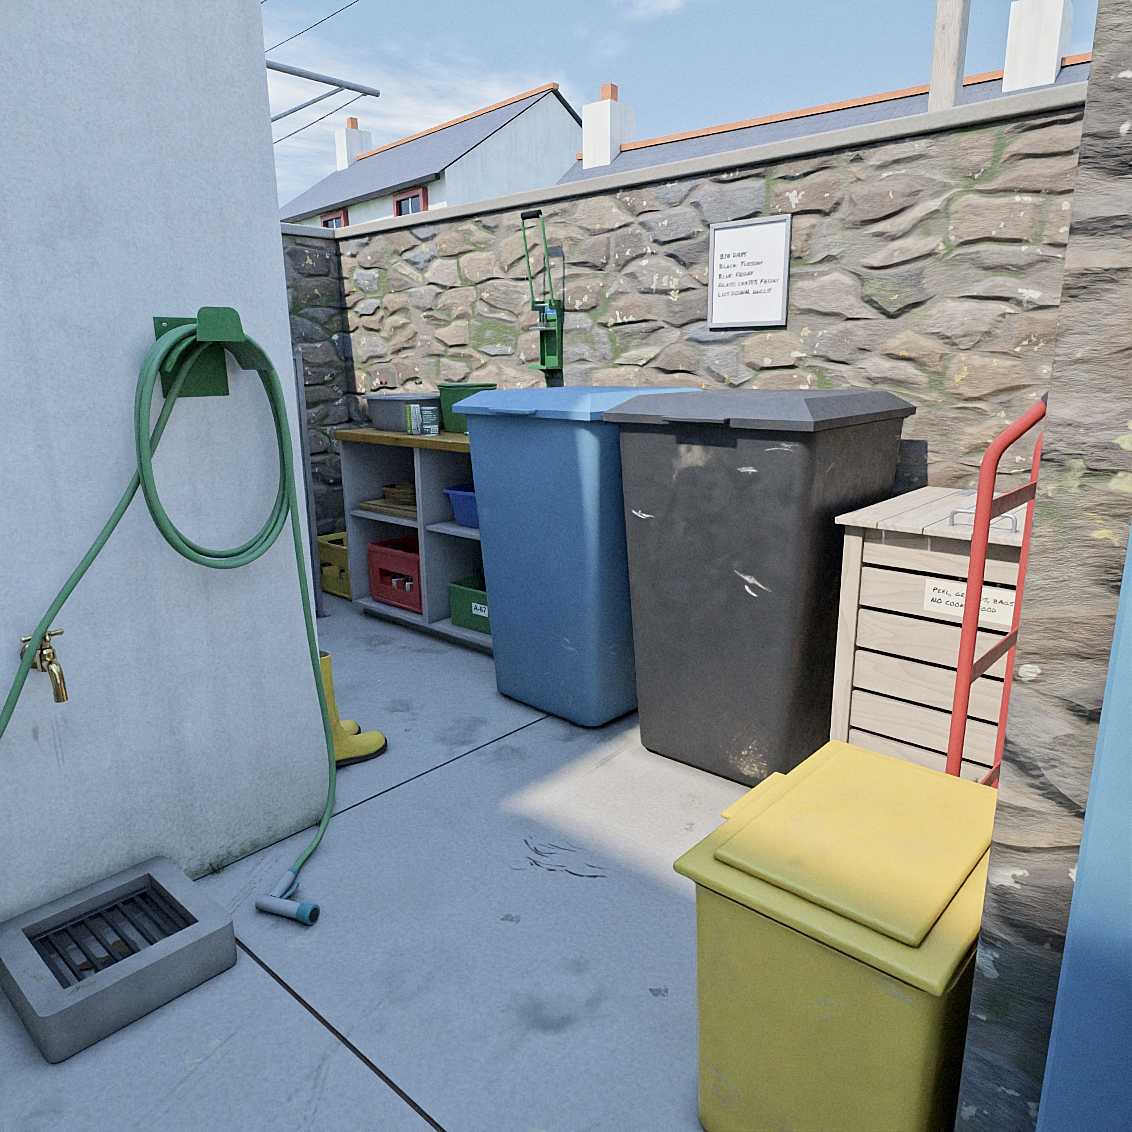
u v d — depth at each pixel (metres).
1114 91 0.695
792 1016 1.111
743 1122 1.217
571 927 1.742
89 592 1.653
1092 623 0.781
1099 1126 0.792
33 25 1.443
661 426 2.172
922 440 2.449
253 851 2.021
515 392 2.577
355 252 4.088
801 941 1.074
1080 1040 0.788
